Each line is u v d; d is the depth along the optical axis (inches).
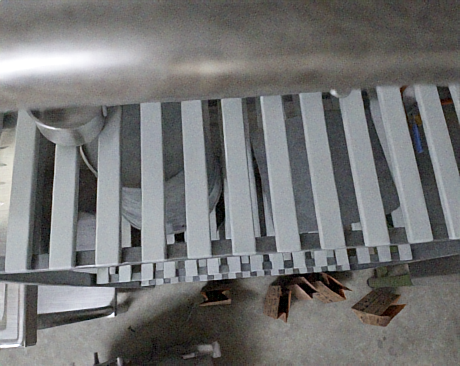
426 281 45.82
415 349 61.78
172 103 26.51
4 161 33.09
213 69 2.63
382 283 58.59
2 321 29.16
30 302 30.25
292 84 2.82
